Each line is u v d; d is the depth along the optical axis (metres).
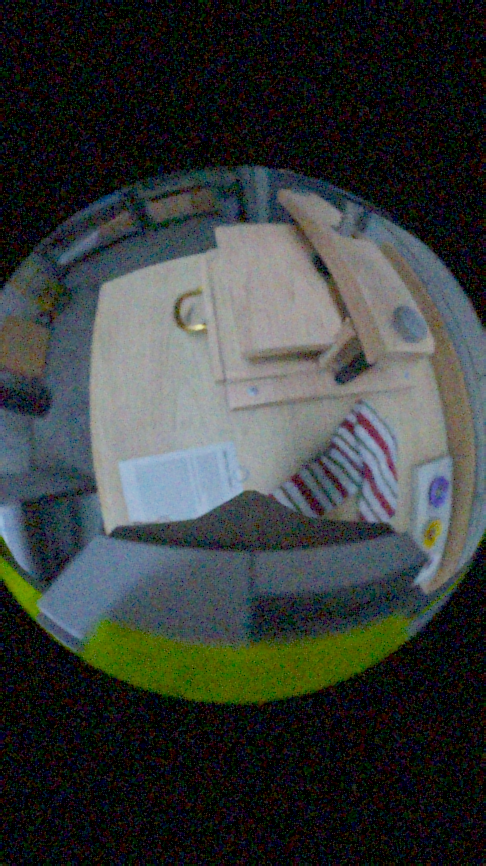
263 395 0.254
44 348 1.309
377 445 0.247
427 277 0.185
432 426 0.261
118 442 0.294
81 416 1.267
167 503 0.282
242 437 0.282
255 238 0.198
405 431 0.266
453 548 0.196
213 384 0.290
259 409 0.283
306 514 0.261
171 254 1.327
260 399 0.254
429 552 0.232
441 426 0.260
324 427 0.276
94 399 0.302
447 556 0.207
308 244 0.193
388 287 0.118
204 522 0.057
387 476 0.255
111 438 0.295
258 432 0.281
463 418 0.206
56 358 1.331
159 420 0.292
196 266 0.309
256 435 0.281
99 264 1.396
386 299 0.117
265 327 0.187
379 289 0.118
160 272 0.314
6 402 0.867
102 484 0.292
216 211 1.252
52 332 1.365
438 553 0.217
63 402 1.290
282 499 0.265
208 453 0.283
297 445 0.277
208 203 1.151
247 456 0.280
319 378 0.251
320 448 0.274
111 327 0.311
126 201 0.756
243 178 0.754
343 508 0.266
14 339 0.955
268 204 0.706
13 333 0.927
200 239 1.324
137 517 0.284
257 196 0.797
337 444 0.259
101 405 0.301
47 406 1.273
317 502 0.261
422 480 0.246
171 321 0.303
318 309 0.185
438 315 0.204
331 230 0.125
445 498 0.227
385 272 0.119
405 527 0.254
